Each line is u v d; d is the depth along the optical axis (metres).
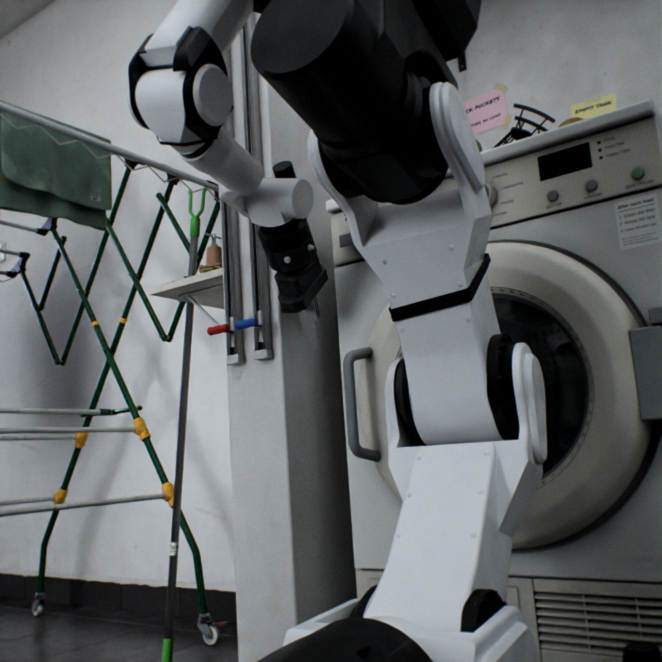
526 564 1.079
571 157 1.099
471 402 0.858
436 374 0.877
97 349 2.704
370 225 0.904
